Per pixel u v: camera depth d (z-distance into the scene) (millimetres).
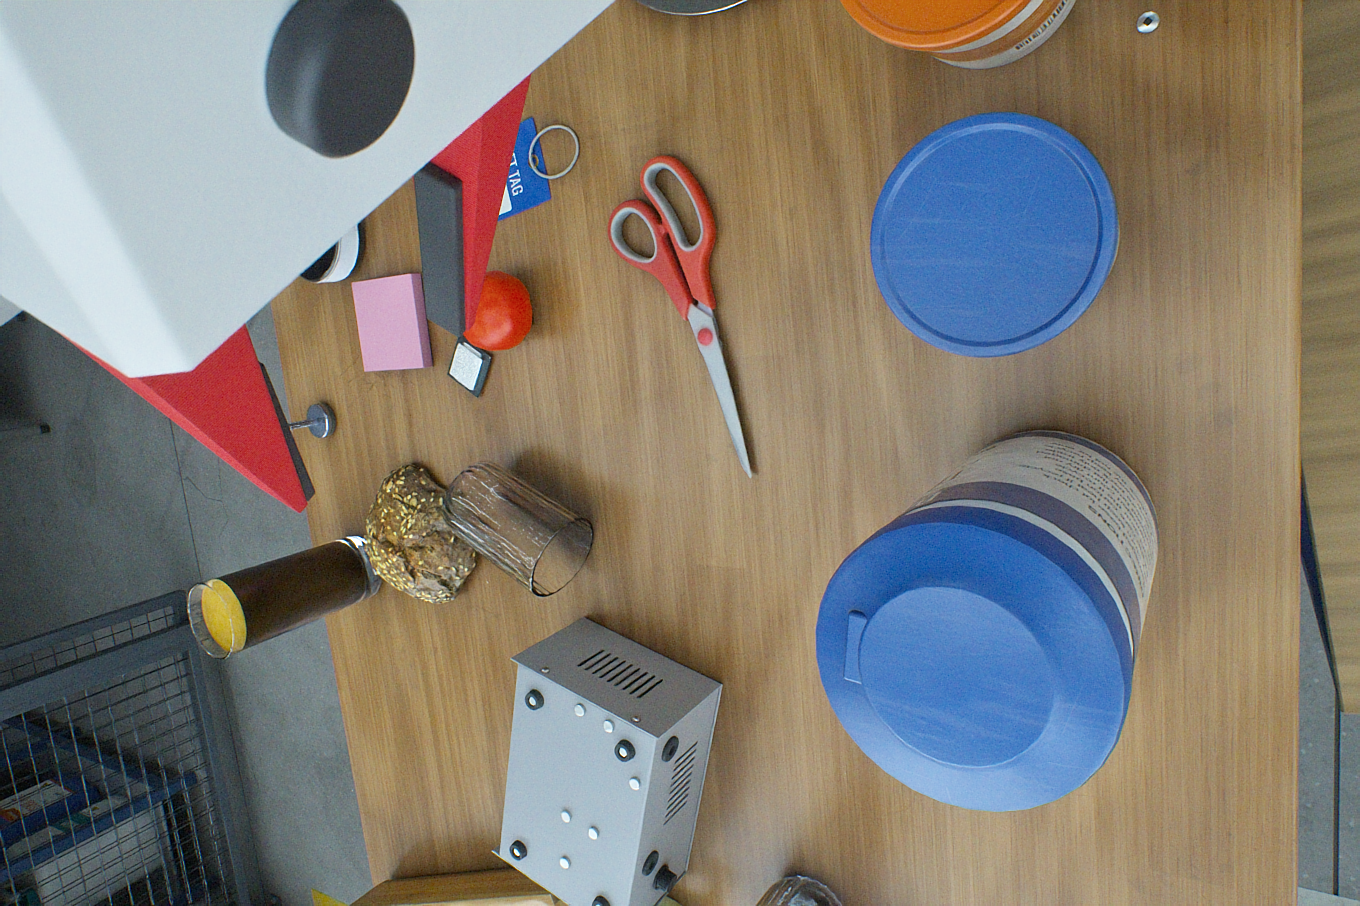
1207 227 402
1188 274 410
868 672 317
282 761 2635
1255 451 408
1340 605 499
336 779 2487
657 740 537
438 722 783
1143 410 431
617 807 563
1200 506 425
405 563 701
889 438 506
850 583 320
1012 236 363
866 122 479
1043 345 451
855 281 499
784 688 576
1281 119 380
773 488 553
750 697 592
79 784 3156
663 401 586
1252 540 416
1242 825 441
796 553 553
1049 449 405
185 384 73
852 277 500
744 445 551
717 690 601
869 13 376
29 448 3222
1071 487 356
